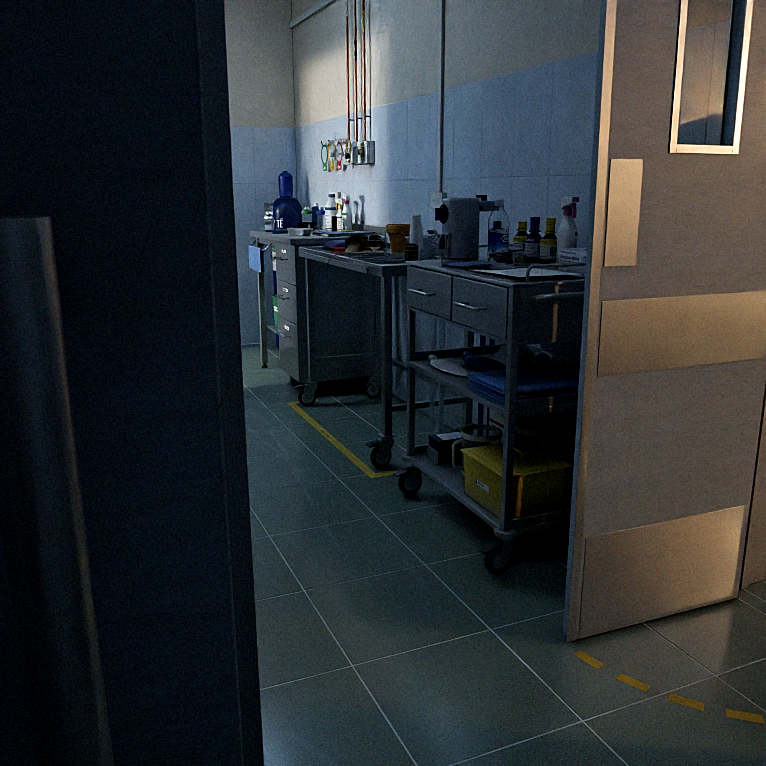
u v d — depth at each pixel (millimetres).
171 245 257
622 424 1865
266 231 4679
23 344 191
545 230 2868
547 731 1652
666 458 1945
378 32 4068
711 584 2117
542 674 1848
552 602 2172
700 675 1838
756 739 1619
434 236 2620
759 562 2253
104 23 234
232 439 325
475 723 1679
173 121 248
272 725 1676
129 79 240
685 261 1820
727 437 2008
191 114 250
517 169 2997
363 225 4507
